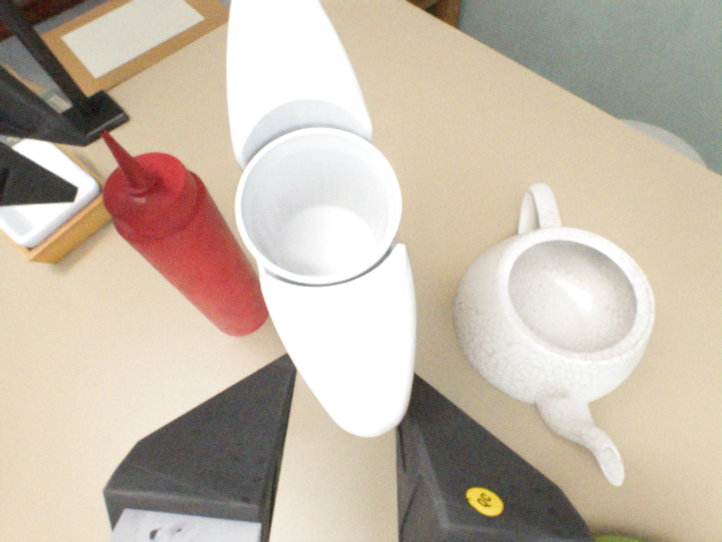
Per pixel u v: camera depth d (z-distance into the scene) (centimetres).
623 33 80.1
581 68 90.6
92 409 33.7
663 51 76.8
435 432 9.3
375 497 29.2
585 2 81.9
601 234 36.4
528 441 29.8
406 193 40.1
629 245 35.7
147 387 34.1
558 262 33.4
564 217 37.4
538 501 7.5
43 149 41.4
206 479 7.0
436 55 48.1
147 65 66.7
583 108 42.7
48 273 39.9
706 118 78.1
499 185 39.5
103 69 67.1
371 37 50.5
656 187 37.9
